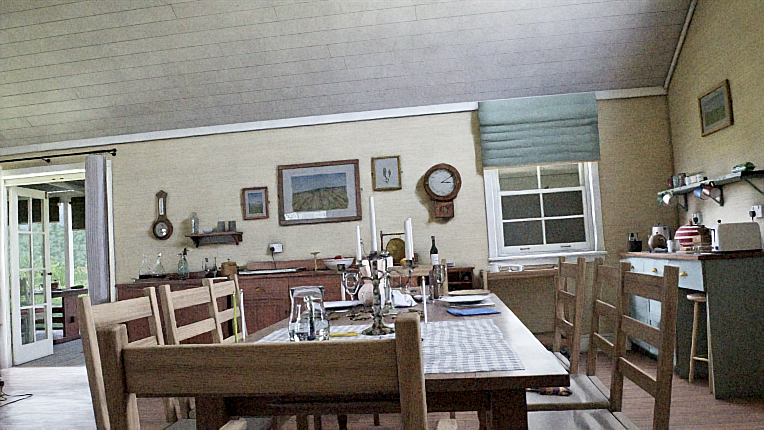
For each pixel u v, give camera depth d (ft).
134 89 16.441
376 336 6.053
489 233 16.399
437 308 8.435
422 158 16.812
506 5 14.000
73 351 21.545
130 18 14.474
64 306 24.482
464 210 16.576
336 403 4.205
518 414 4.362
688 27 14.227
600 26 14.409
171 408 6.476
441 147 16.755
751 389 10.497
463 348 5.037
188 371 2.577
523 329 5.912
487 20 14.366
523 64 15.477
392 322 7.146
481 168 16.573
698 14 13.606
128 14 14.376
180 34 14.869
